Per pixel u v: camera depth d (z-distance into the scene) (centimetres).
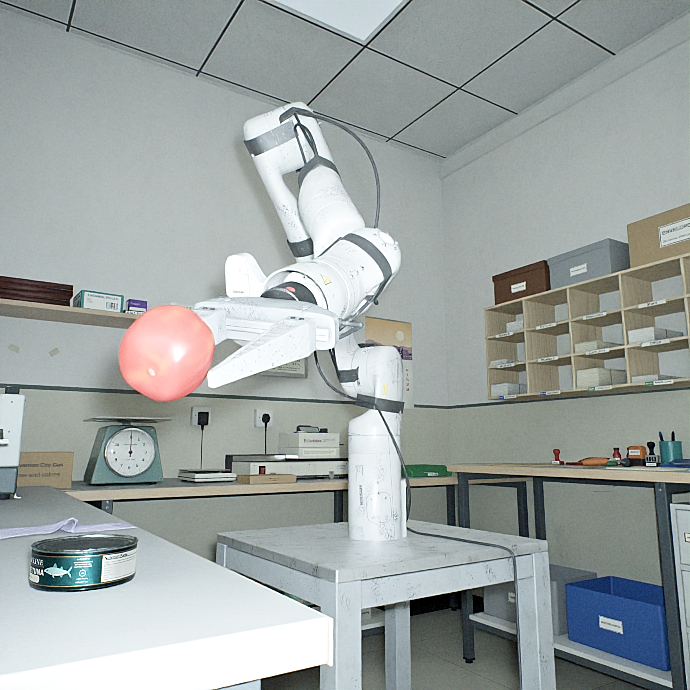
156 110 284.5
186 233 283.6
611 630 204.4
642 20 258.3
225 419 280.6
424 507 337.7
